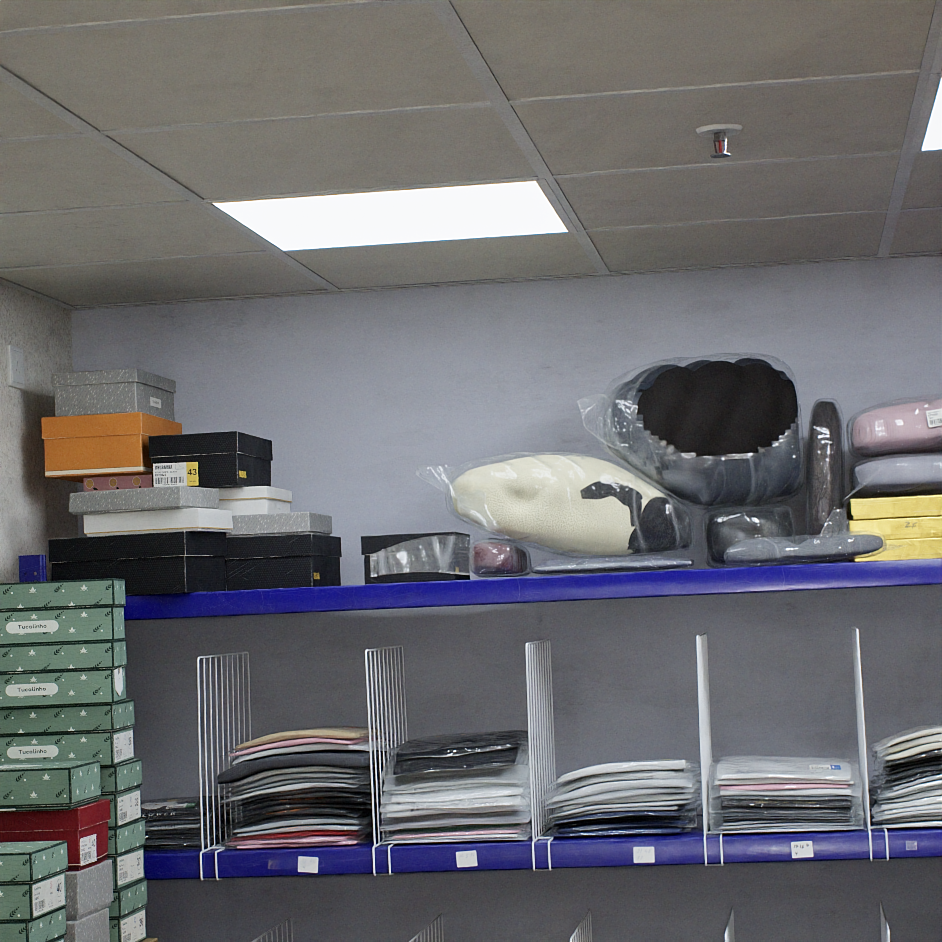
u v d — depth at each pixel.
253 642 5.230
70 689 4.359
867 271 5.082
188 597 4.680
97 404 4.878
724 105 3.435
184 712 5.244
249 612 4.661
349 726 5.190
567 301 5.170
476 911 5.131
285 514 4.832
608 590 4.563
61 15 2.761
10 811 4.143
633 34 2.981
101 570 4.721
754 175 4.021
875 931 5.009
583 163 3.840
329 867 4.613
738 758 4.779
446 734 5.159
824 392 5.082
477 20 2.874
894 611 5.037
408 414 5.207
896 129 3.673
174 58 2.999
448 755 4.704
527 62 3.110
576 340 5.163
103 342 5.314
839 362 5.080
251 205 4.074
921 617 5.029
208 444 4.832
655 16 2.893
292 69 3.088
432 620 5.176
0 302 4.854
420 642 5.178
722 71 3.215
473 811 4.622
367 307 5.232
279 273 4.931
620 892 5.089
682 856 4.518
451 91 3.263
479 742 4.730
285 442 5.243
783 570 4.518
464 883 5.137
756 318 5.110
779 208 4.379
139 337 5.302
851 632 5.048
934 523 4.619
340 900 5.174
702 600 5.096
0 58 2.957
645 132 3.609
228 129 3.450
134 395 4.867
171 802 4.903
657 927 5.074
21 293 4.991
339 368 5.234
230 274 4.914
